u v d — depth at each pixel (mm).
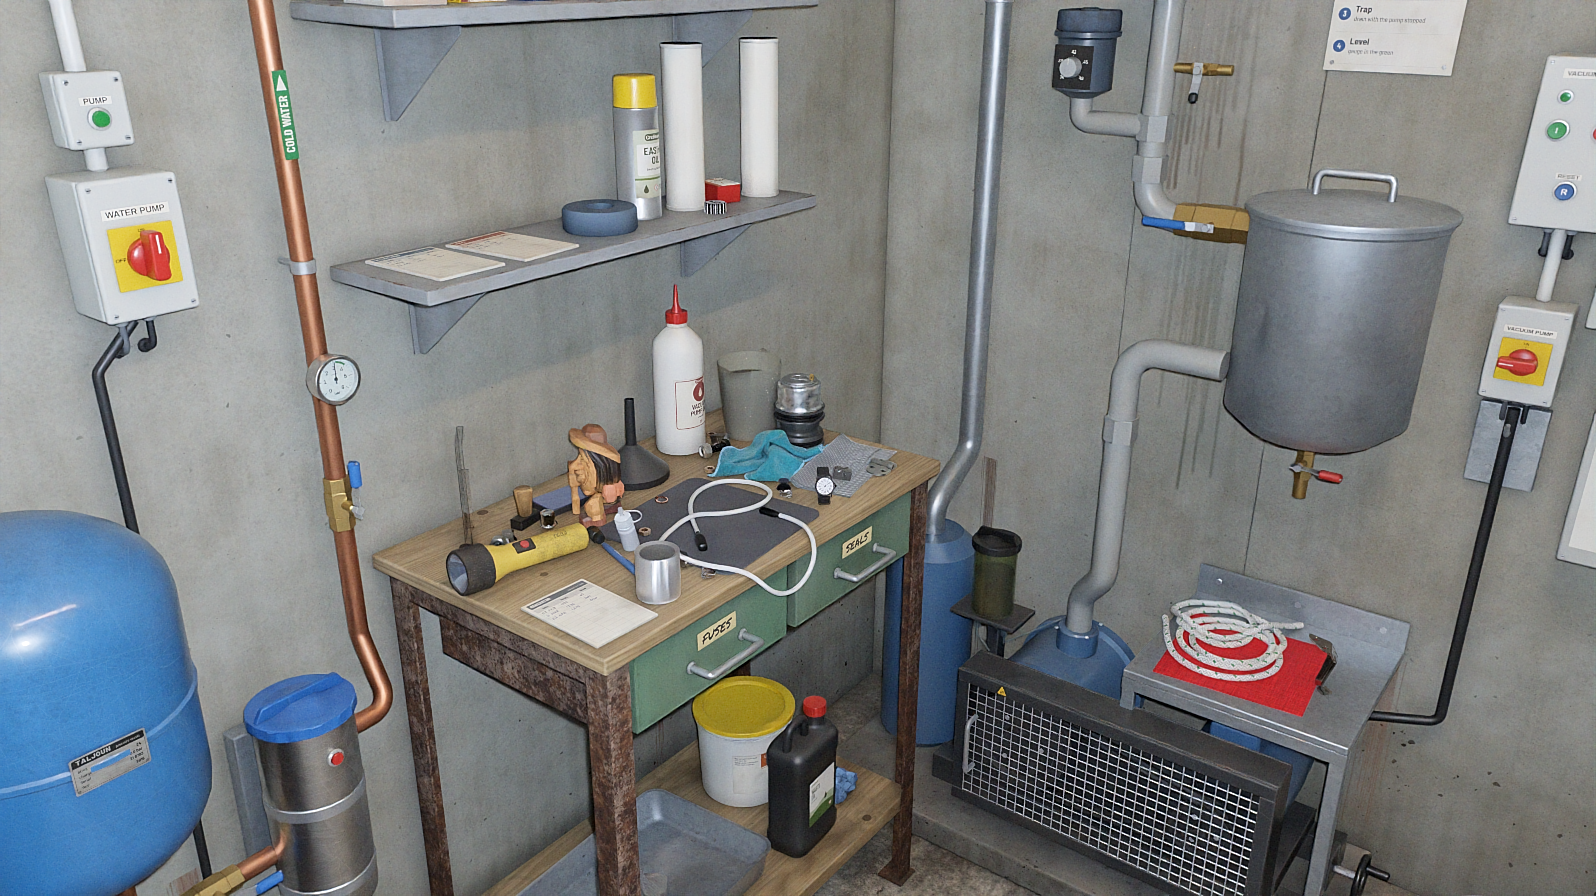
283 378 1598
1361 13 1996
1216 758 2100
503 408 1908
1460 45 1933
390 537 1793
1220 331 2293
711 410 2324
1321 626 2342
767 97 2012
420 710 1852
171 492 1515
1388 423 1917
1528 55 1886
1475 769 2261
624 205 1826
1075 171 2368
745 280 2315
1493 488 2060
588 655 1531
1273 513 2338
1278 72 2099
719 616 1717
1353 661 2238
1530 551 2093
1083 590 2348
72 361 1389
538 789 2183
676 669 1666
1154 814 2185
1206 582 2456
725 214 1939
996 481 2693
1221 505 2396
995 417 2644
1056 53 2164
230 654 1632
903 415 2790
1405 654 2272
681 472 2051
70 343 1383
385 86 1615
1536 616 2119
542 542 1725
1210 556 2443
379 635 1820
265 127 1502
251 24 1461
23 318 1340
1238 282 2245
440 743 1968
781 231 2369
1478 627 2181
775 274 2385
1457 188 1994
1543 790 2202
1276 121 2125
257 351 1561
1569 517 1932
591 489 1843
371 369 1700
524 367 1923
